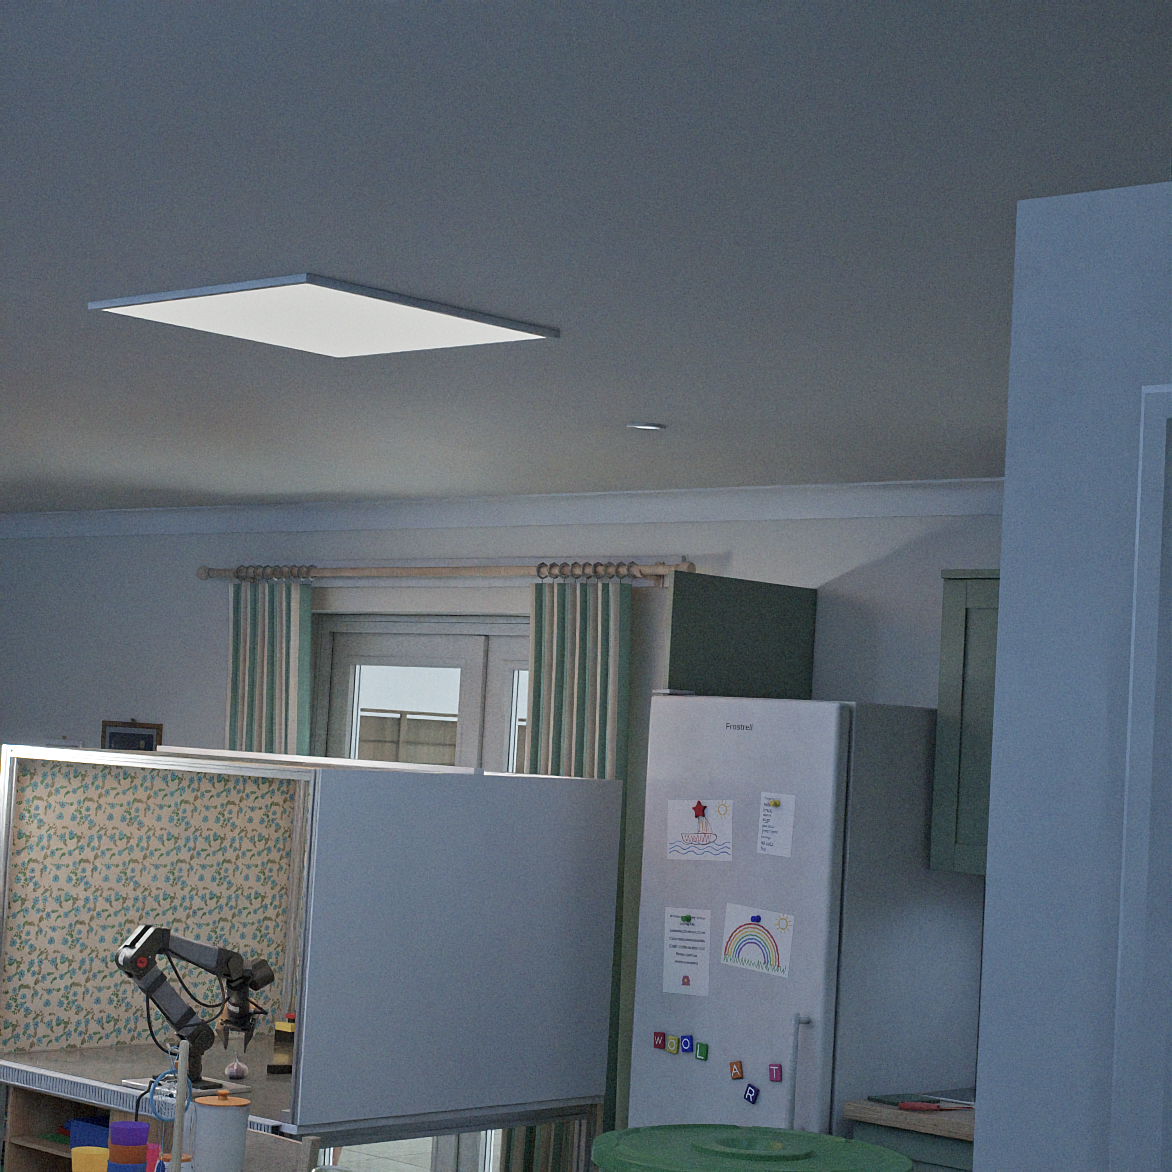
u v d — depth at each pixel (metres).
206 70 2.788
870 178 3.126
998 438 5.565
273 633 8.168
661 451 6.181
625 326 4.348
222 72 2.793
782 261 3.690
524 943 6.206
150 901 6.906
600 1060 6.417
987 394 4.908
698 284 3.912
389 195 3.388
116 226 3.714
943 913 6.173
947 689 6.087
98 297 4.361
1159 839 1.083
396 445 6.382
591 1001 6.391
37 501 8.754
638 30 2.534
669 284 3.927
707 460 6.319
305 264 3.934
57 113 3.030
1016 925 1.132
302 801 7.282
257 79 2.815
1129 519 1.110
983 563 6.432
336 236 3.694
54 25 2.640
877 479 6.531
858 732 5.920
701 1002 6.072
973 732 6.034
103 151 3.221
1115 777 1.104
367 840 5.811
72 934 6.710
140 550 8.911
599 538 7.372
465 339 4.513
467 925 6.057
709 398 5.189
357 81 2.798
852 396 5.041
